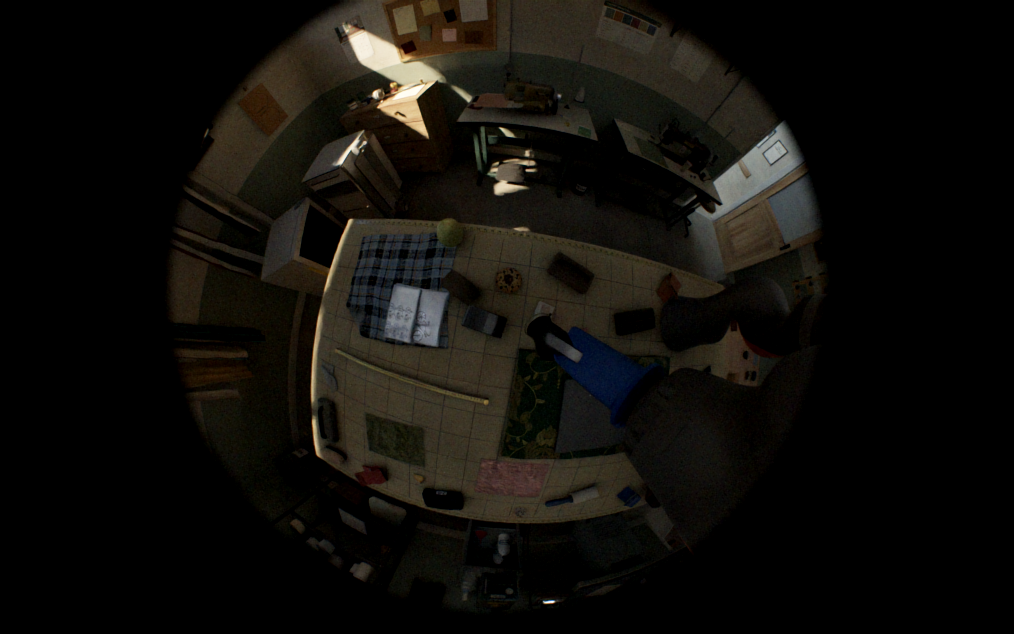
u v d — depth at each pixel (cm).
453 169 177.9
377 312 57.6
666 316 53.6
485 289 59.1
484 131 135.1
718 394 5.7
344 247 63.5
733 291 27.8
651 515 82.8
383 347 55.2
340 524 50.6
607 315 57.0
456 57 75.8
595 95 92.4
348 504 76.4
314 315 144.4
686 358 52.3
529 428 48.2
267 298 99.8
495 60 78.6
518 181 159.7
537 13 36.3
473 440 48.7
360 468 43.5
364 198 113.2
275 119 50.6
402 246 62.7
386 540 50.8
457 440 48.6
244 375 55.2
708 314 36.4
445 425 49.8
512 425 48.6
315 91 69.6
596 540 58.9
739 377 48.6
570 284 56.3
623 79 69.1
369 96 90.1
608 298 58.2
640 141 96.4
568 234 159.4
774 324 14.6
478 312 51.8
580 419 47.1
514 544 81.2
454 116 137.1
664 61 38.5
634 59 49.1
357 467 43.5
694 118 66.9
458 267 60.8
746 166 87.9
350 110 91.6
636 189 174.6
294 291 133.3
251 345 79.4
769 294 16.4
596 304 57.8
